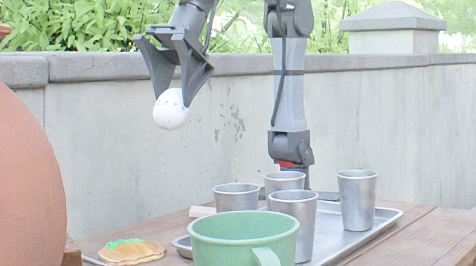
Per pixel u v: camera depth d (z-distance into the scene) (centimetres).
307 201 81.4
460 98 285.7
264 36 495.1
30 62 93.1
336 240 92.6
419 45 242.0
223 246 55.8
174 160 123.1
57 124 98.8
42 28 321.4
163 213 119.3
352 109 191.7
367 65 198.3
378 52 243.5
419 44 242.0
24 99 93.6
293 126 118.6
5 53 105.6
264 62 149.4
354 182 96.6
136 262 80.1
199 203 128.9
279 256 57.7
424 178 242.0
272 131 120.6
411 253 86.1
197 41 94.2
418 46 241.0
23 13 326.5
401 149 223.8
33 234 44.0
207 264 56.7
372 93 204.4
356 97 194.3
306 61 166.2
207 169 131.8
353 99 192.5
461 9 2294.2
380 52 243.1
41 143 49.7
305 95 168.1
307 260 82.1
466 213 108.2
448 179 267.8
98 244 88.5
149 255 81.9
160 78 95.3
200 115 130.8
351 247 83.8
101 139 107.0
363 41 247.2
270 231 66.2
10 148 44.4
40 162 47.7
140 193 114.4
